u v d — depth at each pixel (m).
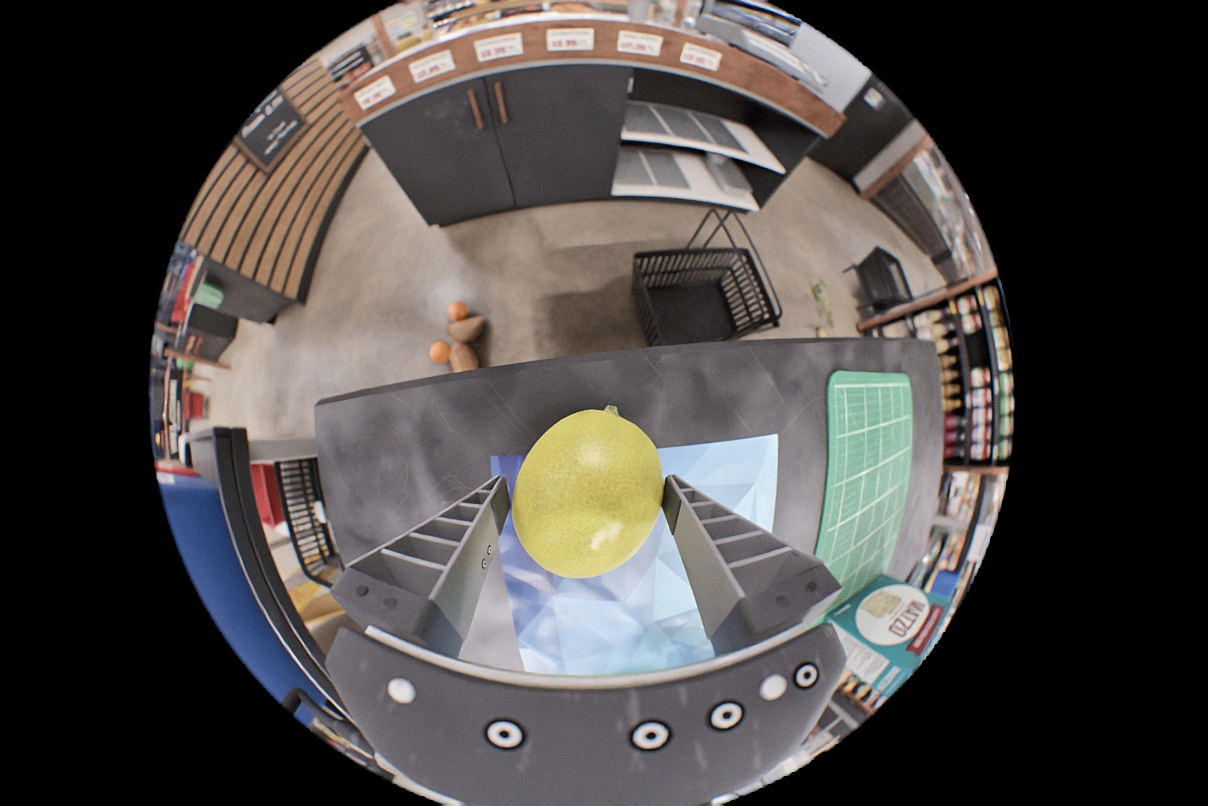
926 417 0.183
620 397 0.171
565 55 0.258
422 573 0.059
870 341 0.186
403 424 0.165
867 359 0.183
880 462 0.169
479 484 0.163
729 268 0.862
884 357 0.185
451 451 0.165
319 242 0.926
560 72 0.320
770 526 0.164
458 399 0.168
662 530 0.163
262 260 0.494
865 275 0.856
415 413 0.166
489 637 0.149
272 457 0.168
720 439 0.170
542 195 0.844
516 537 0.160
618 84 0.369
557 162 0.683
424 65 0.176
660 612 0.155
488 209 0.863
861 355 0.183
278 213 0.485
